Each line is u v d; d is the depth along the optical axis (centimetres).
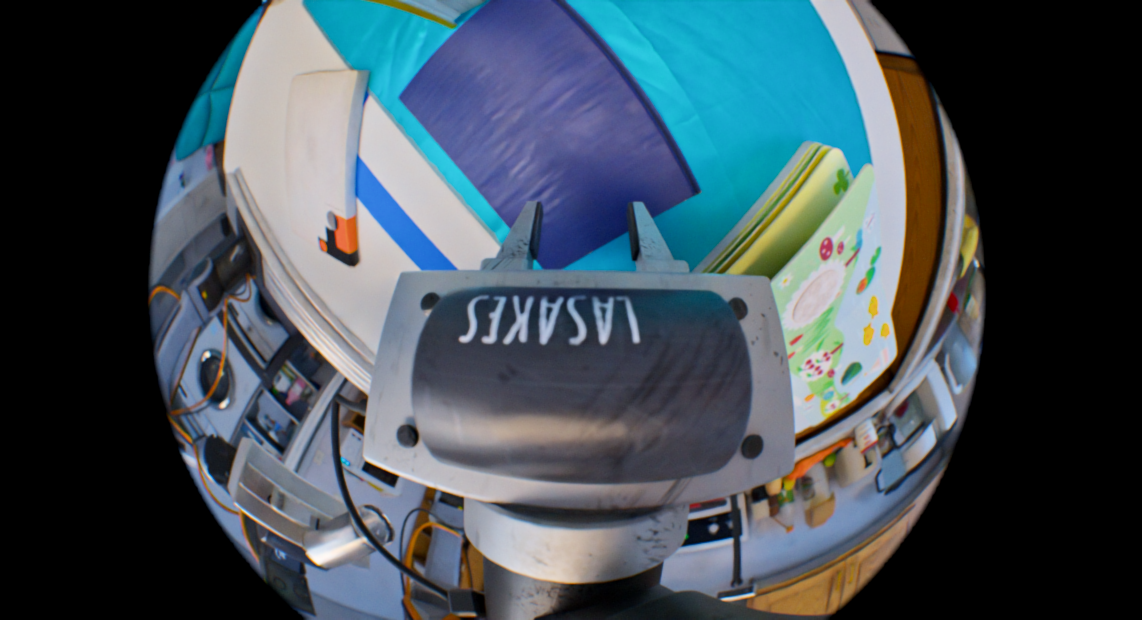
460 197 18.4
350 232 20.2
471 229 20.1
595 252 20.0
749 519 67.2
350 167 16.2
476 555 88.9
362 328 31.9
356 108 12.9
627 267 20.4
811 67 7.4
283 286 24.2
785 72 8.8
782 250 13.9
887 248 13.0
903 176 7.5
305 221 19.5
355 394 143.3
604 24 10.0
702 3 7.5
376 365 5.6
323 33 7.2
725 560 56.6
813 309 14.0
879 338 14.5
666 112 13.2
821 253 10.5
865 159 9.6
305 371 160.9
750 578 39.6
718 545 63.1
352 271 25.0
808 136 11.1
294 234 22.7
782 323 14.9
